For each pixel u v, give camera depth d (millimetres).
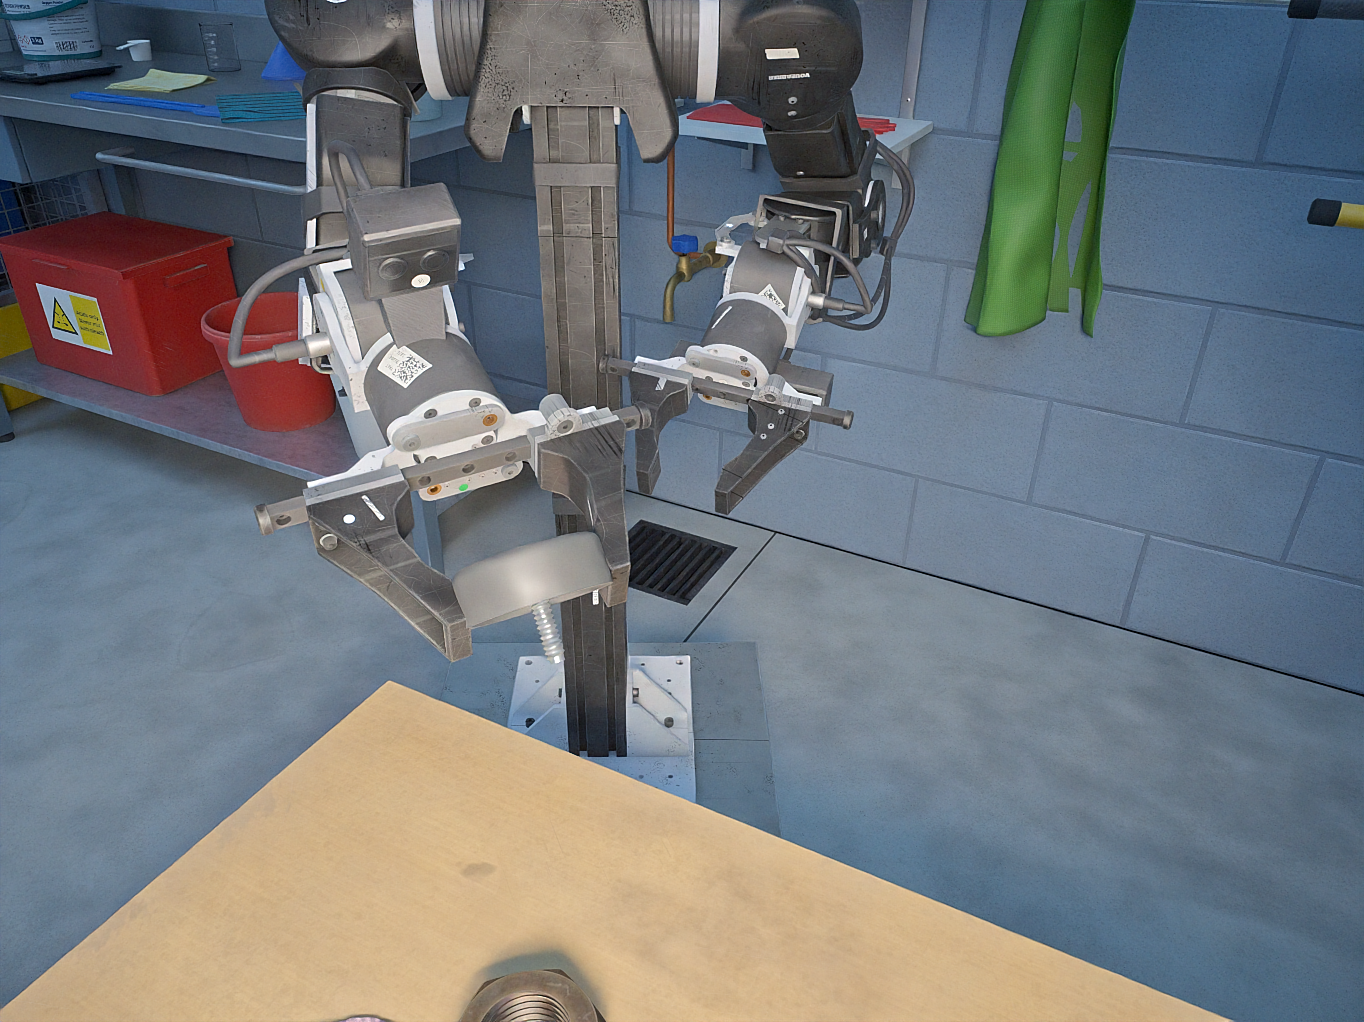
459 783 605
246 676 1897
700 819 584
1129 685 1909
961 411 2007
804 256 730
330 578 2170
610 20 685
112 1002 484
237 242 2751
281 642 1984
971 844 1583
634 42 693
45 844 1559
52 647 1962
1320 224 1458
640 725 1044
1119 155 1678
